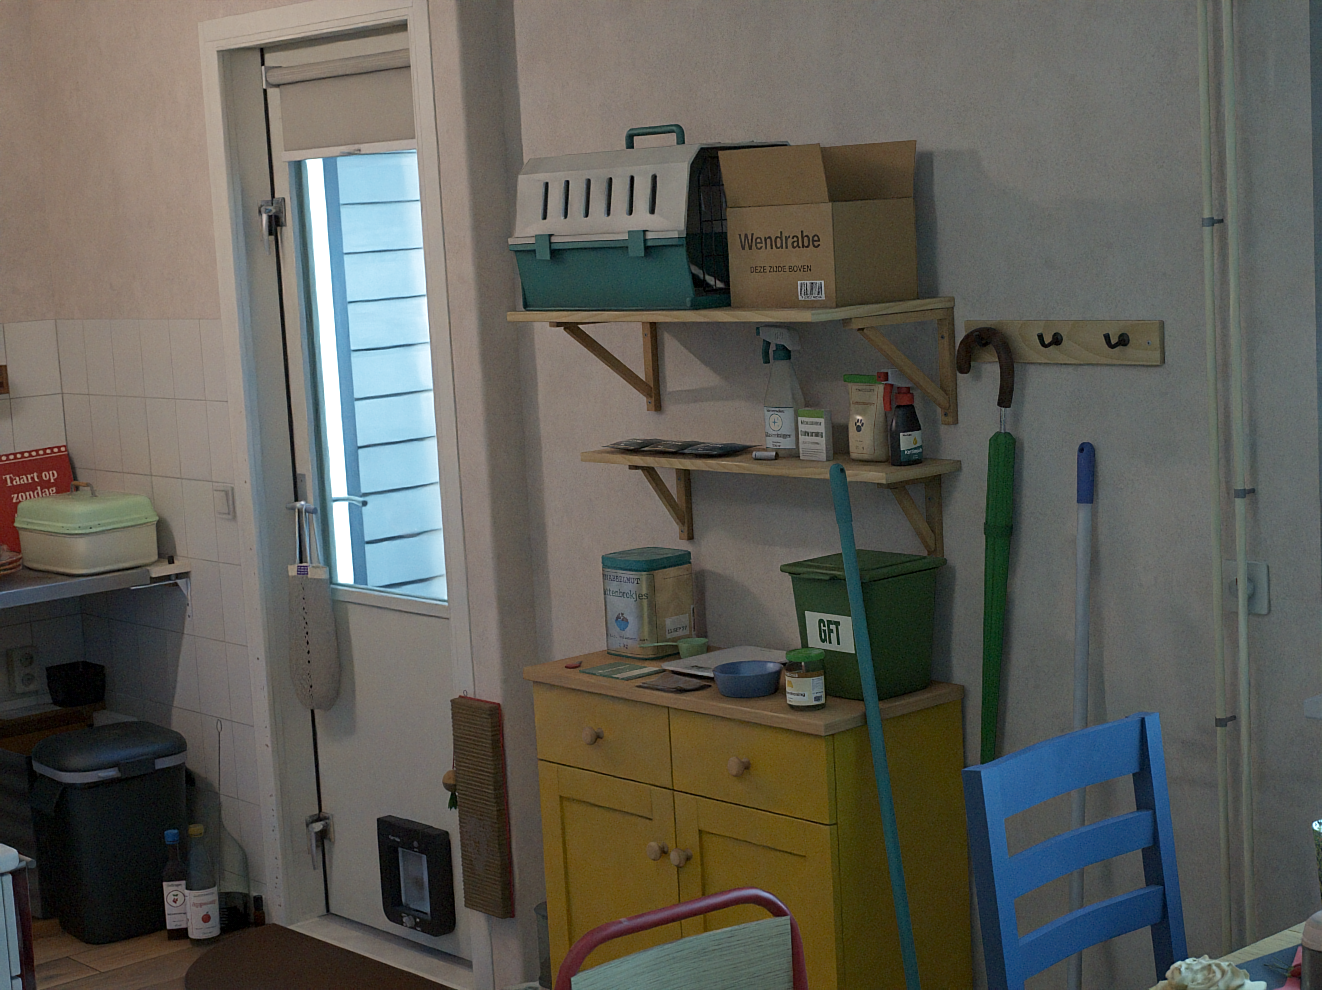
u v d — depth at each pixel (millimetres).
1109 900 3261
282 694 5645
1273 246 3447
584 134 4606
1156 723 3316
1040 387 3814
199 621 5808
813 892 3863
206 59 5449
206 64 5452
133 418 5933
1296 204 3409
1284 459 3479
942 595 4037
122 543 5716
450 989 5135
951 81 3876
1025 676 3917
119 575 5690
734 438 4387
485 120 4764
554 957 4433
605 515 4706
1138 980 3816
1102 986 3875
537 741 4388
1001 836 3069
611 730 4215
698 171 4304
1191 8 3503
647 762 4148
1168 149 3566
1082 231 3710
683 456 4262
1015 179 3799
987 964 3082
